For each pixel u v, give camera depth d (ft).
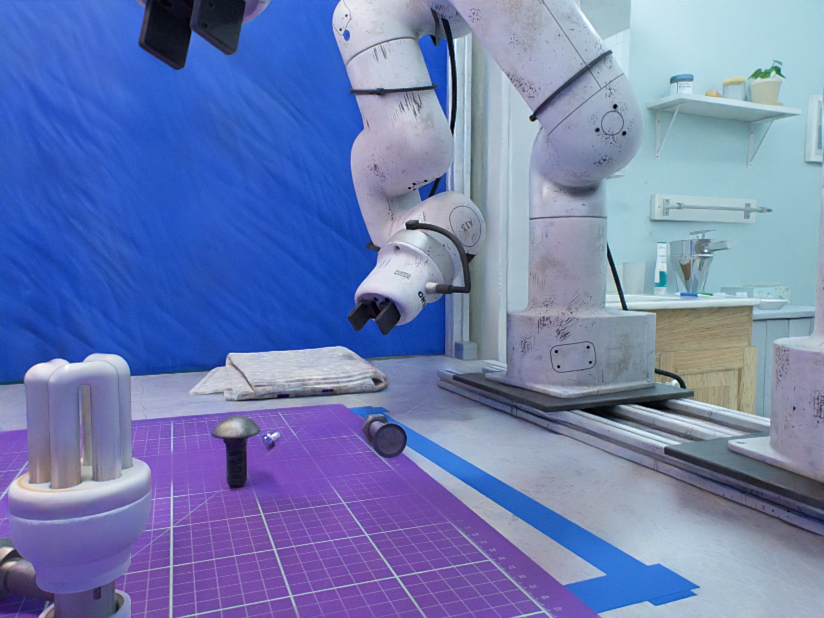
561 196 2.109
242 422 1.382
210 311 3.043
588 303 2.105
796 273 8.741
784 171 8.501
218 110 2.994
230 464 1.391
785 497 1.251
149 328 2.918
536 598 0.941
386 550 1.094
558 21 1.725
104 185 2.791
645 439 1.587
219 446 1.719
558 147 1.840
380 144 2.097
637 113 1.785
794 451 1.285
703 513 1.294
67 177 2.758
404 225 2.094
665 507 1.323
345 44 2.082
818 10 8.555
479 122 3.657
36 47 2.718
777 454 1.337
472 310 3.785
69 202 2.763
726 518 1.271
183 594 0.955
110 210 2.804
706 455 1.392
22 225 2.745
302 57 3.107
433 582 0.986
